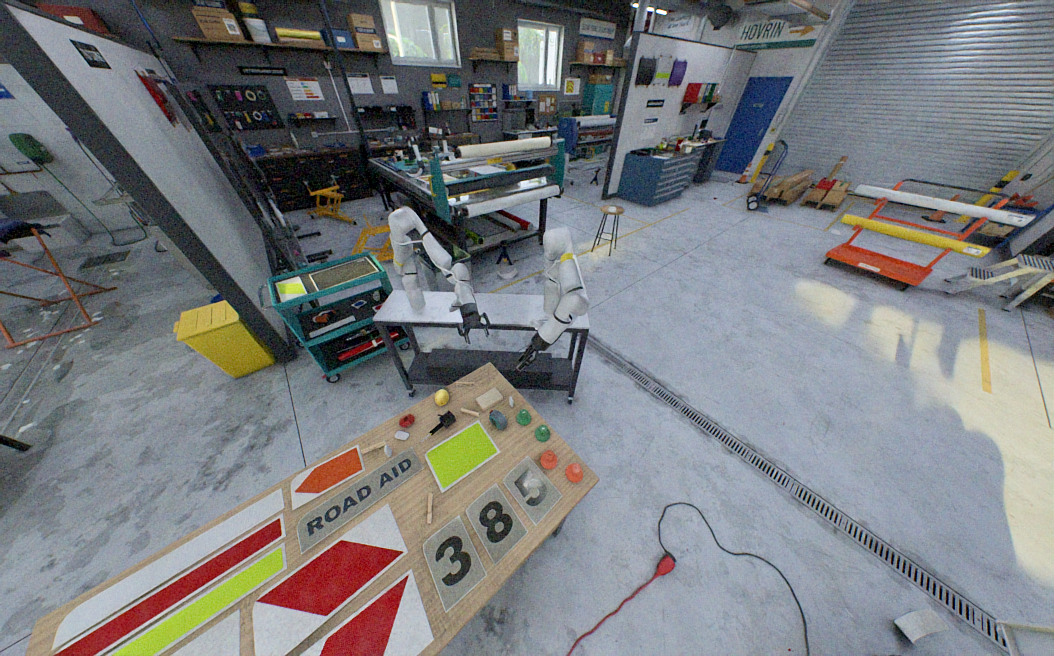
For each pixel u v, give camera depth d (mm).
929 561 1452
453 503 893
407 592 734
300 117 5016
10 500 1620
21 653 1190
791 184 5511
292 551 797
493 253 4042
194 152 2816
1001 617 1301
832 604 1328
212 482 1703
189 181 2166
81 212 4230
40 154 3626
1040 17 4272
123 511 1584
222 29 3972
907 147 5618
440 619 699
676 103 5774
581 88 8564
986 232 4377
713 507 1629
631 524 1562
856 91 5802
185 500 1629
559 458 1003
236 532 826
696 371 2406
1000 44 4566
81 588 1343
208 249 1785
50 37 1295
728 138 7730
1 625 1250
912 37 5106
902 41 5201
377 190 6282
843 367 2457
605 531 1536
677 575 1401
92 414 2039
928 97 5229
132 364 2401
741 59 6422
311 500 895
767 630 1262
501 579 757
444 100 6447
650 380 2330
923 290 3413
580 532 1531
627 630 1258
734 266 3822
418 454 1009
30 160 3774
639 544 1494
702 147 6104
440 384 2050
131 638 670
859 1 5359
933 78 5117
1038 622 1290
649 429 1995
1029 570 1429
